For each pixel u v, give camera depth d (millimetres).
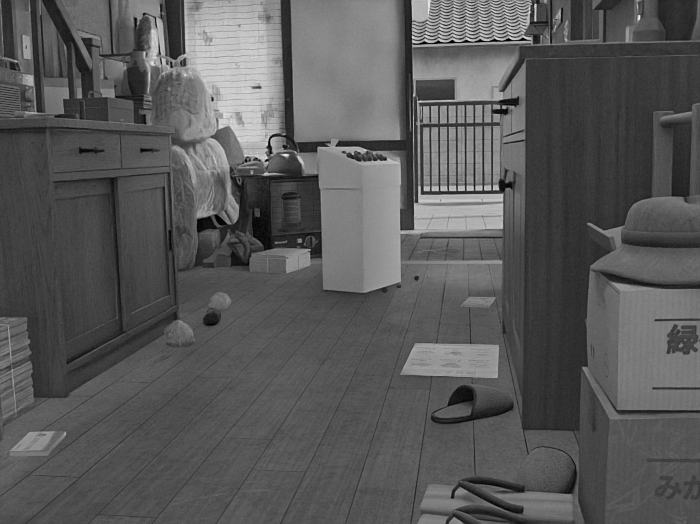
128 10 5410
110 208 2317
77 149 2058
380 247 3481
